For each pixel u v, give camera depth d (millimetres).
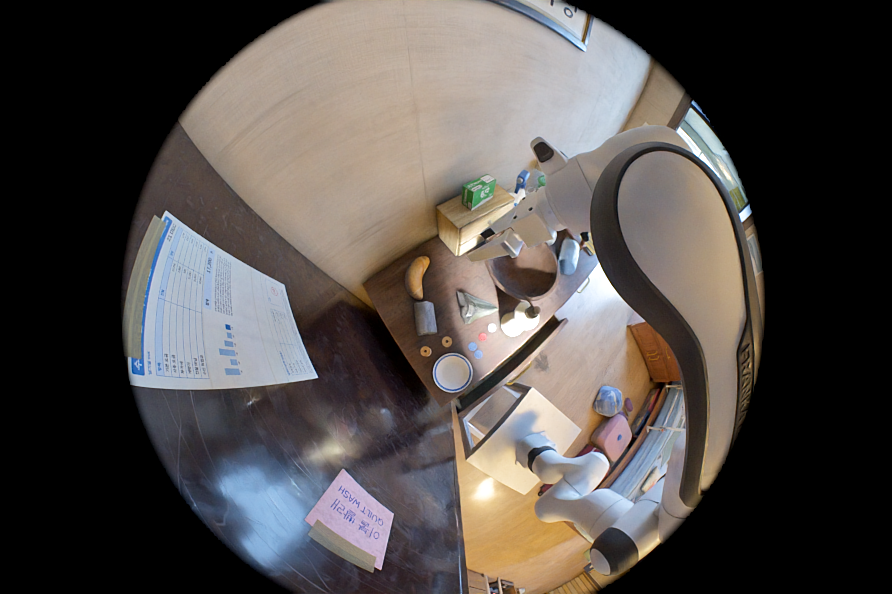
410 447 255
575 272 579
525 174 443
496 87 209
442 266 592
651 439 607
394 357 597
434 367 490
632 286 54
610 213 54
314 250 355
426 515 129
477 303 541
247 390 75
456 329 534
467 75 168
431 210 512
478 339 524
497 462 562
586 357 1247
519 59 128
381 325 729
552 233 188
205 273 64
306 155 179
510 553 604
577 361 1244
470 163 420
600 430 978
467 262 594
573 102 274
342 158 229
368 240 457
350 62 76
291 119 108
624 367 1181
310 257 361
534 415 615
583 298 1395
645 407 996
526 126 357
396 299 564
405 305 558
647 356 1077
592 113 334
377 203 374
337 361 248
